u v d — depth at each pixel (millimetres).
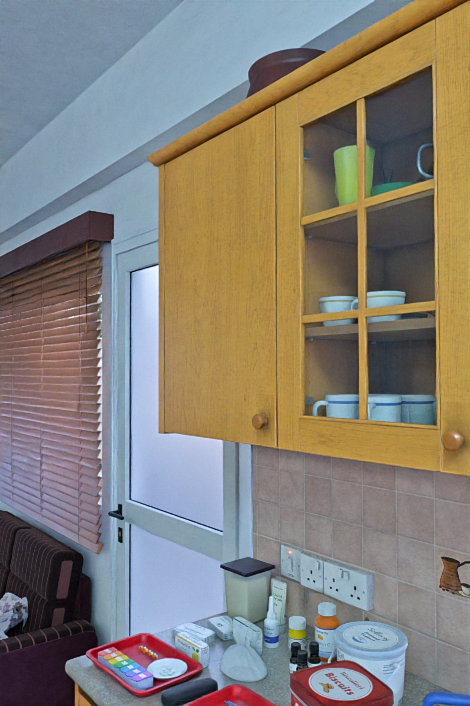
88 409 2697
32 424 3282
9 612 2587
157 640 1524
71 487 2827
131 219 2546
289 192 1247
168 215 1629
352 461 1548
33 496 3274
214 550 2016
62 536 3095
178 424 1574
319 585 1599
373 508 1492
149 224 2422
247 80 1774
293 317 1232
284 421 1249
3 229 3639
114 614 2591
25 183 3330
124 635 2516
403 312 1020
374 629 1286
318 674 1081
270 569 1697
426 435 978
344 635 1257
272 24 1683
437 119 970
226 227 1419
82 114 2721
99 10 2106
